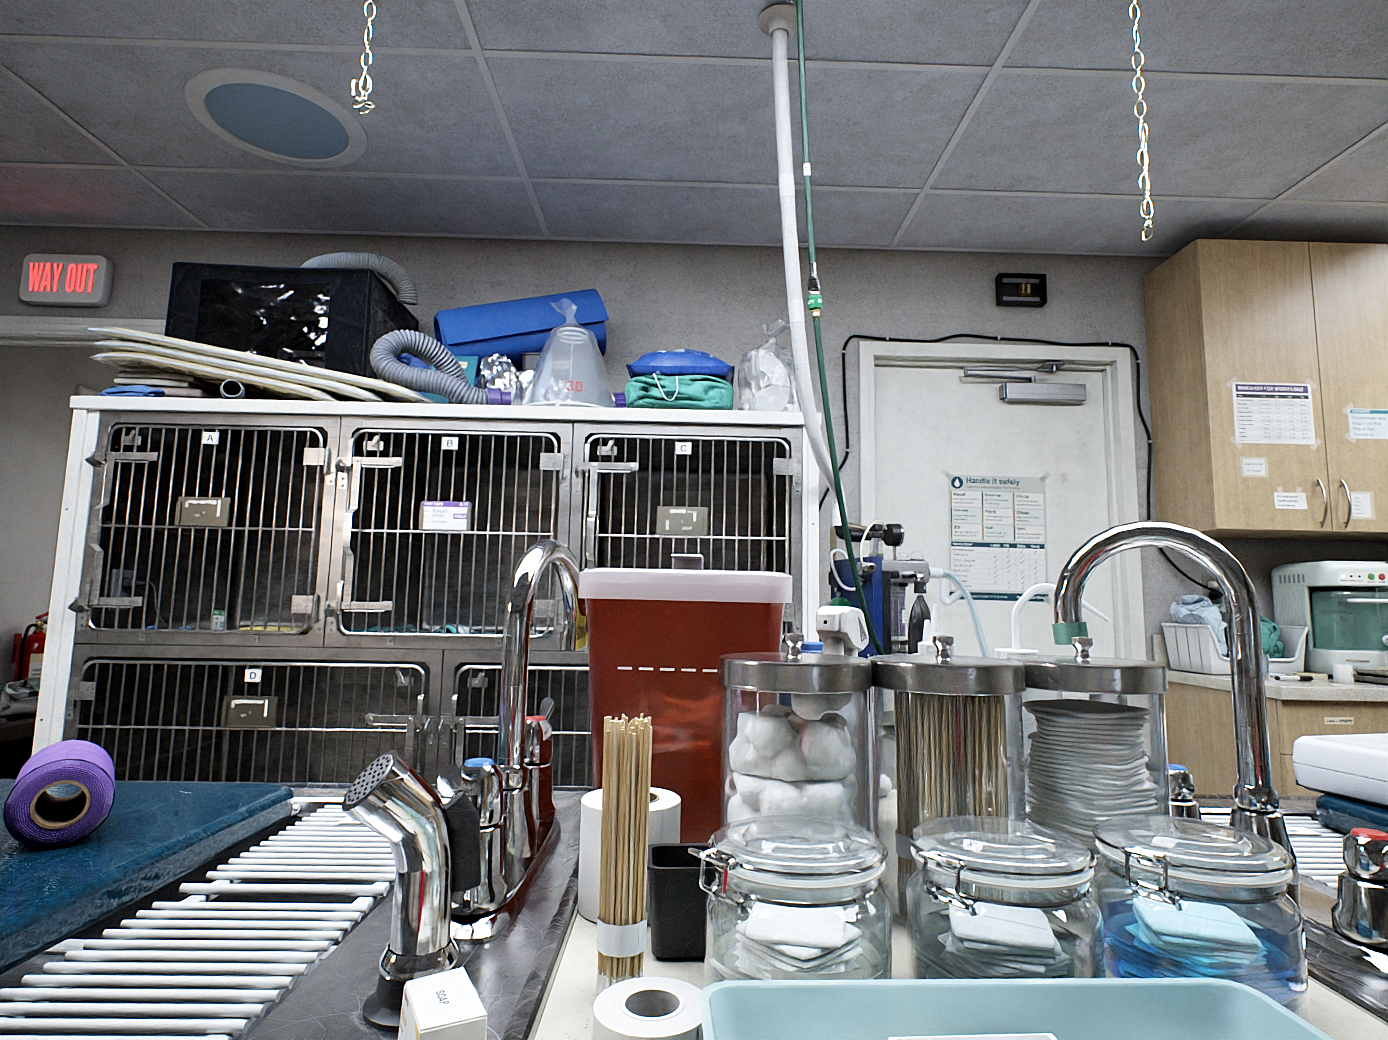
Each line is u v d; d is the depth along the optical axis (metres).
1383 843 0.492
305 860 0.648
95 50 2.046
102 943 0.490
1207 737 2.619
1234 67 2.034
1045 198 2.702
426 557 2.792
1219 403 2.704
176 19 1.929
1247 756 0.602
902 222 2.889
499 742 0.630
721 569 2.816
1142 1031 0.363
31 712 3.282
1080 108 2.212
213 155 2.527
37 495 3.907
